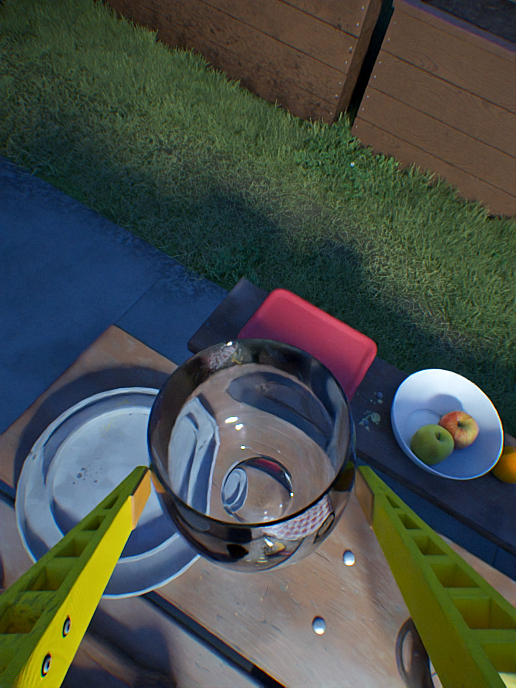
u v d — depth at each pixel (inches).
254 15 75.10
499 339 66.43
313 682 17.62
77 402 21.51
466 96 67.31
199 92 82.16
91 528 4.94
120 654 16.45
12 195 64.82
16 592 3.77
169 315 59.21
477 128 69.74
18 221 62.76
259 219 70.12
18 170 67.29
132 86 80.73
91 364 22.56
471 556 20.91
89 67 81.02
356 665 18.12
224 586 18.73
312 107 81.68
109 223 65.14
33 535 18.41
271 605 18.66
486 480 35.94
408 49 66.79
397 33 66.03
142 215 67.27
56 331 55.56
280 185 75.21
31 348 53.98
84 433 20.55
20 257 59.95
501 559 50.58
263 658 17.74
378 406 37.64
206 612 18.18
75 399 21.57
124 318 57.94
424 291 68.61
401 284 68.70
